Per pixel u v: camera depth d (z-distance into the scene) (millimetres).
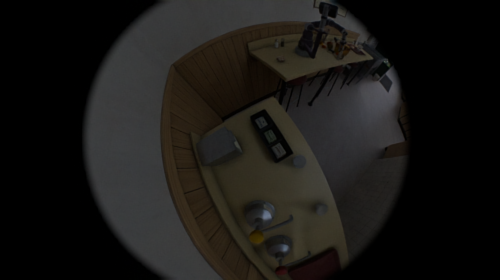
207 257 119
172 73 435
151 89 253
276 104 477
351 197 710
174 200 178
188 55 471
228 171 433
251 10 304
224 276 88
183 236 133
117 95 100
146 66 223
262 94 1380
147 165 163
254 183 396
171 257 65
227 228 278
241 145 455
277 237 291
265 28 472
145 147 177
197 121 595
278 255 200
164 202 156
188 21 252
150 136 208
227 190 409
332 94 1302
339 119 1168
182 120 421
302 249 236
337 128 1145
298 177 364
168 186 192
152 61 266
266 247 279
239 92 1144
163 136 246
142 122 188
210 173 415
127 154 116
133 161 127
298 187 352
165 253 63
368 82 1121
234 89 1060
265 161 413
